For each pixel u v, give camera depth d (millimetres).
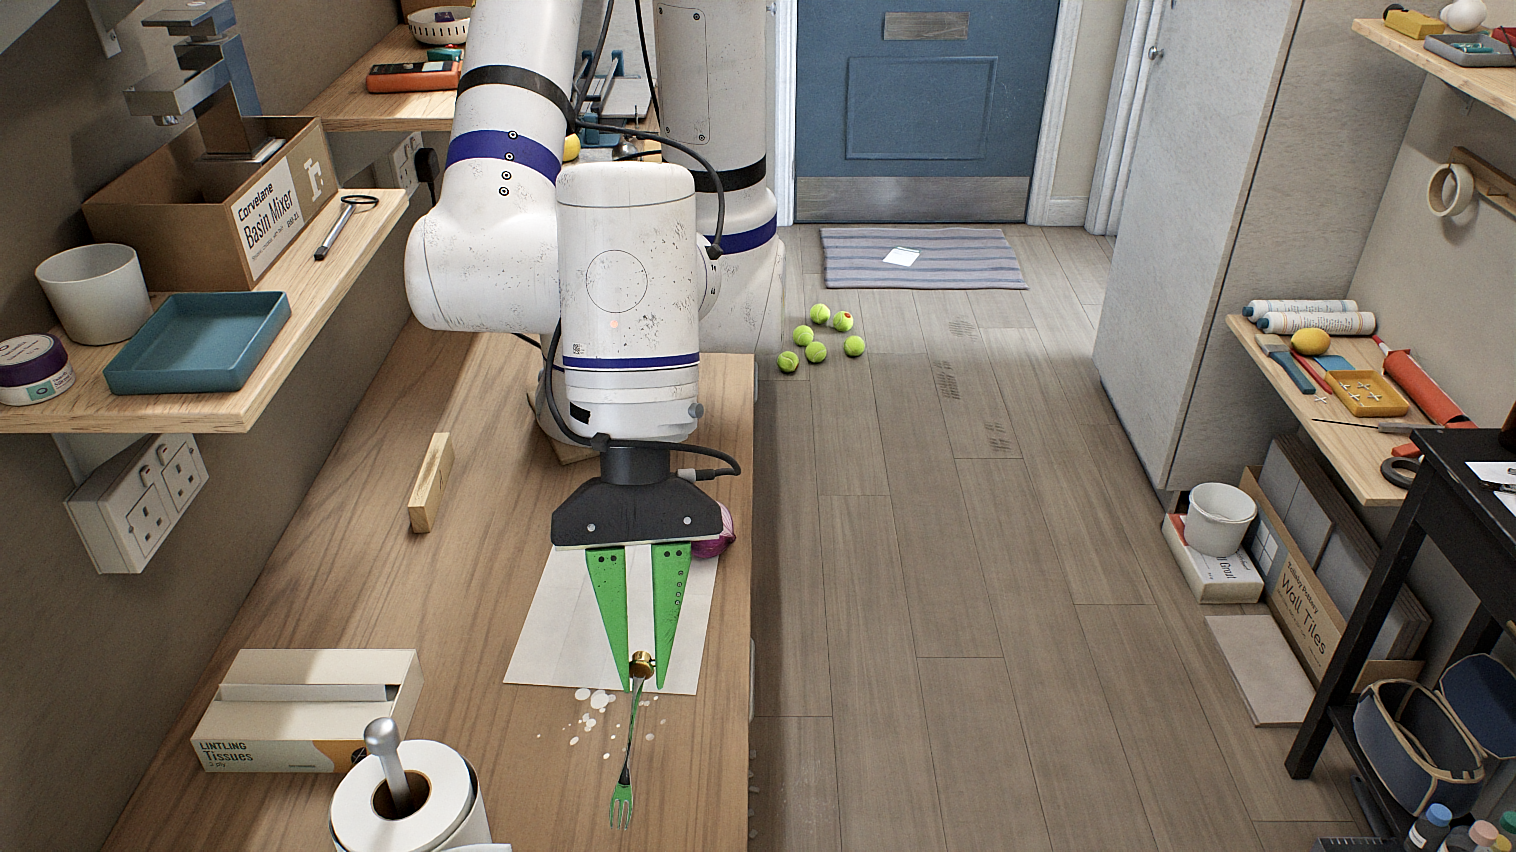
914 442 2911
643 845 953
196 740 993
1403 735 1816
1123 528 2605
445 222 844
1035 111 3869
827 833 1904
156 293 939
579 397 727
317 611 1202
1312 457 2347
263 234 962
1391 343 2121
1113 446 2891
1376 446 1862
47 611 884
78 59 924
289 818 978
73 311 838
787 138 3923
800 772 2013
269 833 965
